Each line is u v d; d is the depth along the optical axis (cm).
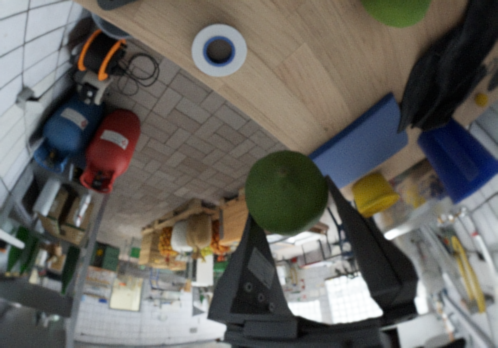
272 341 5.5
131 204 244.3
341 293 461.6
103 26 64.6
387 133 22.1
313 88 18.8
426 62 13.7
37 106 54.3
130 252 356.3
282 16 13.5
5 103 42.5
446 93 16.0
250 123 135.8
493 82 11.6
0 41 27.7
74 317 55.0
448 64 12.6
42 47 49.2
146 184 201.3
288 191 9.5
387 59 14.9
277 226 10.0
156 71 105.3
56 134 80.1
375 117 20.0
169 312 498.9
